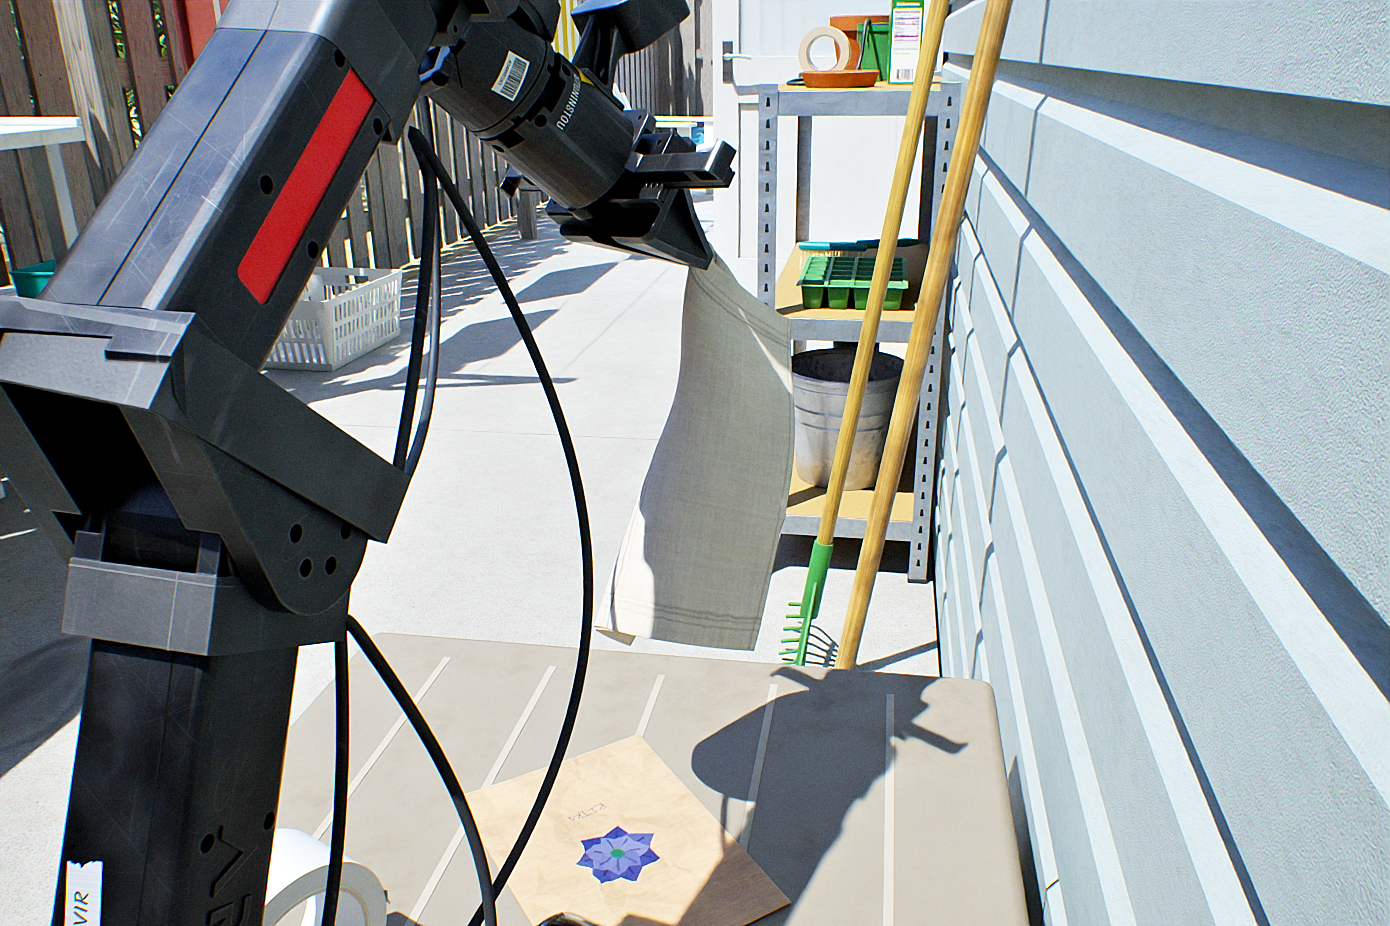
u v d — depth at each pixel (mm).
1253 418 395
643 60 10471
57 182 2191
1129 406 595
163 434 304
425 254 423
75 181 3242
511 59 486
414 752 813
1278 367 373
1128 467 588
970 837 719
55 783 1673
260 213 340
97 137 2917
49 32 3114
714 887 677
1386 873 281
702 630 651
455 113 503
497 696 882
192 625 335
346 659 393
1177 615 480
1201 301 468
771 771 787
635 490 2756
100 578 345
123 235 327
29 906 1431
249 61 363
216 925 352
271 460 328
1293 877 338
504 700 877
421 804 757
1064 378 804
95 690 350
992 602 1203
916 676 904
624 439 3118
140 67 3497
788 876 687
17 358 304
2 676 1963
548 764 797
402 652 948
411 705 405
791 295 2295
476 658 938
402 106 411
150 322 297
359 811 750
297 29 367
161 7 3598
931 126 2782
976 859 699
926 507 2199
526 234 6430
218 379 304
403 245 5466
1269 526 407
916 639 2049
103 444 372
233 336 334
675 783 772
